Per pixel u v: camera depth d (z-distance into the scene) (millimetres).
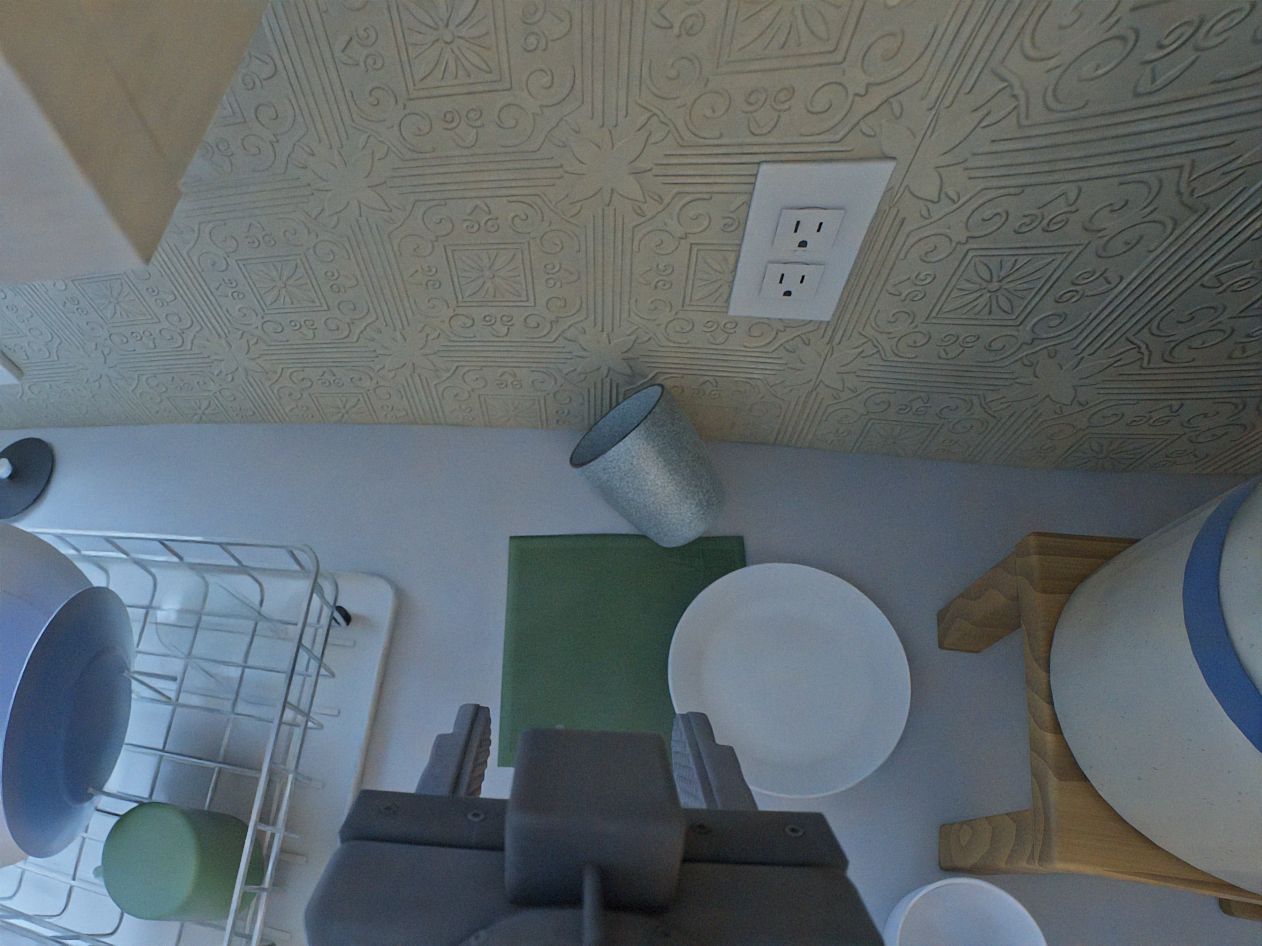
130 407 707
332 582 533
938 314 401
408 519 618
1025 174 316
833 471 544
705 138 335
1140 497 479
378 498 632
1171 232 330
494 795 526
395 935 128
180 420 717
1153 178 310
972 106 294
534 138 356
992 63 280
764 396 513
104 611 479
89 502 716
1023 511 497
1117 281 356
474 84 333
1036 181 318
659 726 513
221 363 611
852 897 122
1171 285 354
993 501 505
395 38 317
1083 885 412
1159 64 274
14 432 786
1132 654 282
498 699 549
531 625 560
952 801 447
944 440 505
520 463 611
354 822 159
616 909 120
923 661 482
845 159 326
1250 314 363
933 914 423
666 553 553
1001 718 456
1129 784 296
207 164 407
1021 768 443
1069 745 325
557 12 293
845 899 121
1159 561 282
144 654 632
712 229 386
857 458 542
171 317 559
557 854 123
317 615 581
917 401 474
